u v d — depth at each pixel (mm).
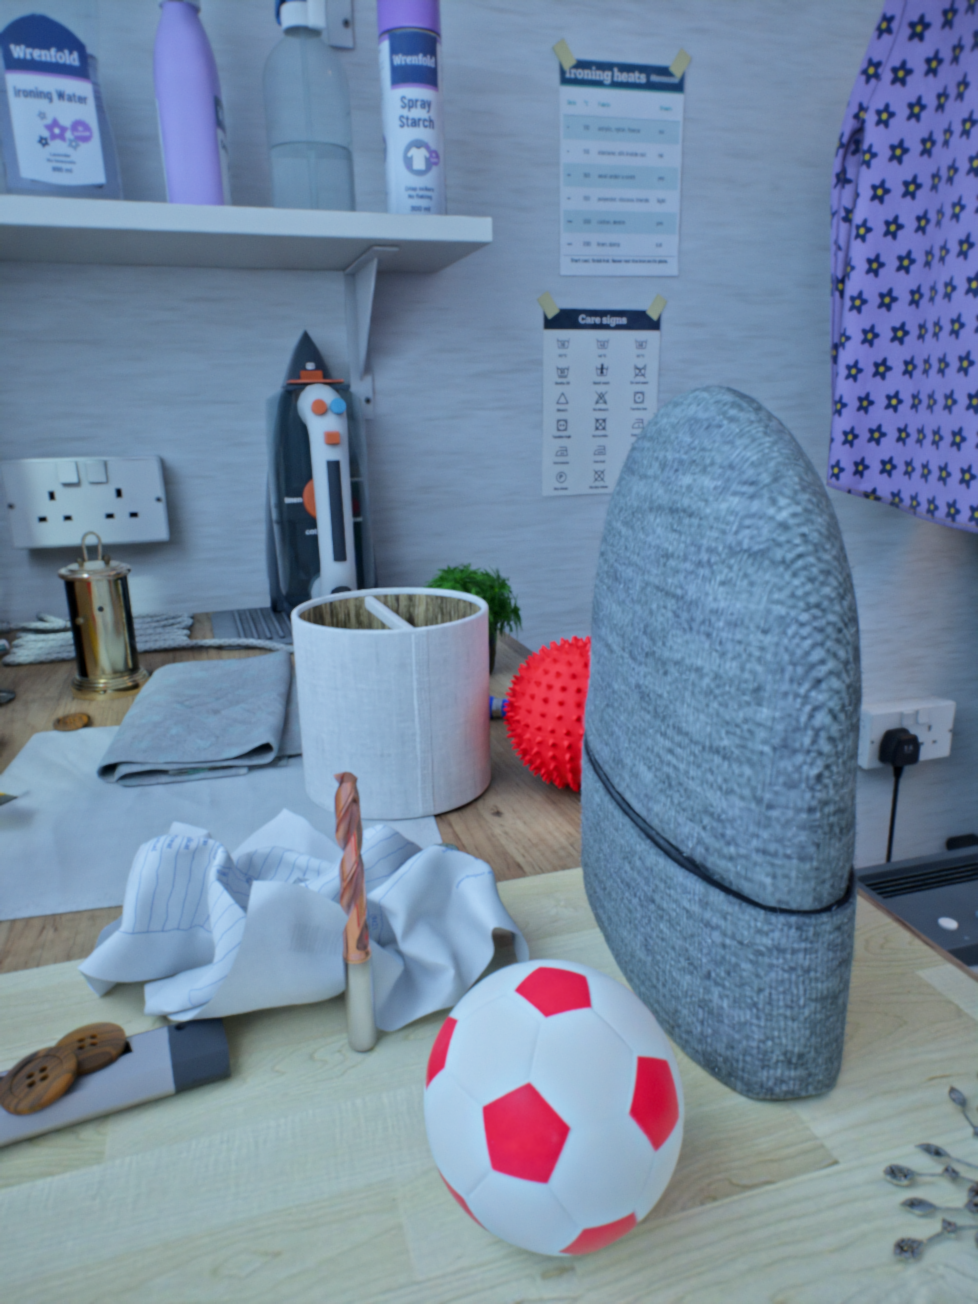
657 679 301
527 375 1031
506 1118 214
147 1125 285
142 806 510
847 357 974
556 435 1058
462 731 488
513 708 505
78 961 369
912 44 890
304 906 314
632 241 1027
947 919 1088
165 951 341
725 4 993
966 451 868
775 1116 283
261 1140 278
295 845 430
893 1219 248
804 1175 262
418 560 1049
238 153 890
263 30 871
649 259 1038
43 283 869
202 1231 248
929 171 902
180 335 915
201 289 910
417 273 968
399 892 339
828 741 256
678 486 295
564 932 380
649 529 310
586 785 389
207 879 352
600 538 1111
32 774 557
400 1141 276
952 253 864
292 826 440
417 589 557
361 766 477
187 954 352
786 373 1129
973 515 868
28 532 881
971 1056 307
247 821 488
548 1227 214
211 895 335
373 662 460
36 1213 256
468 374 1011
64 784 542
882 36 896
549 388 1041
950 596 1297
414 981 345
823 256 1104
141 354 909
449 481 1036
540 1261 237
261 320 934
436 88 794
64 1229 250
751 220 1065
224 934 325
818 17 1028
